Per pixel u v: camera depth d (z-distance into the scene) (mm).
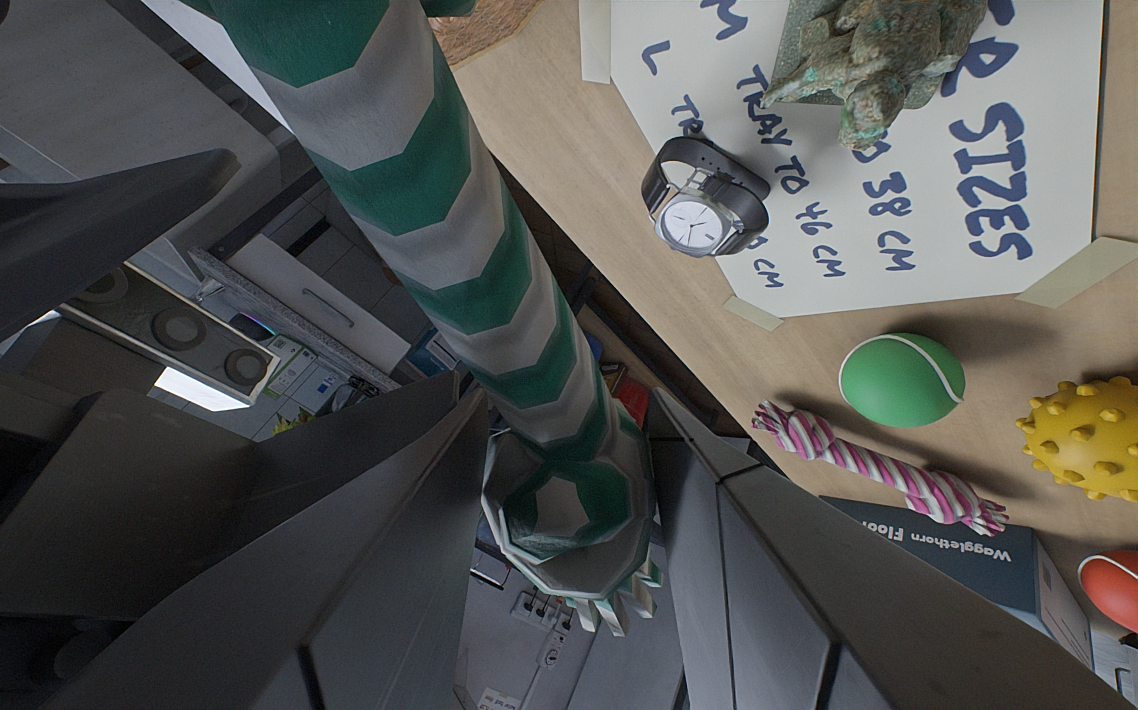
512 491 91
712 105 212
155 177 58
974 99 164
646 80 217
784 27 169
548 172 304
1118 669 1143
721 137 223
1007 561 369
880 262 237
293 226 1411
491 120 290
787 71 180
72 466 90
